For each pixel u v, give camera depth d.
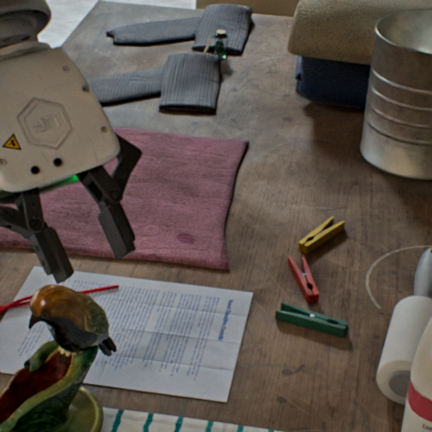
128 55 1.535
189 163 1.231
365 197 1.178
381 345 0.938
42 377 0.821
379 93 1.201
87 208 1.132
